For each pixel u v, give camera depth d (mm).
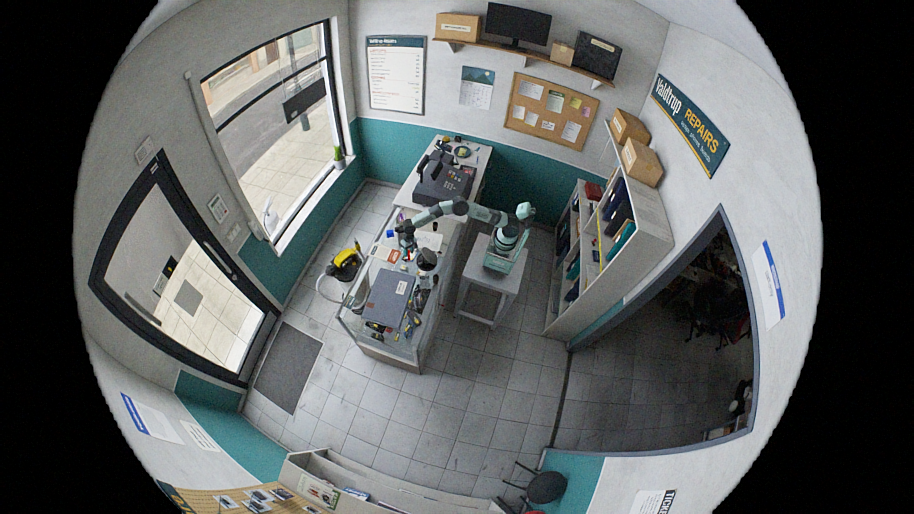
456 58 2061
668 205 1311
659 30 1086
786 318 212
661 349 2398
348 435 1854
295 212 2515
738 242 616
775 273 336
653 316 2673
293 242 2455
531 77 1985
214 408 1317
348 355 2318
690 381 2068
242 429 1373
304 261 2732
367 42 2071
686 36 805
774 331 271
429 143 2926
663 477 488
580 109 2050
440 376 2282
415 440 1901
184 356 1118
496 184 3095
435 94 2425
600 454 1073
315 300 2610
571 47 1550
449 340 2494
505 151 2717
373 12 1789
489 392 2208
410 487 1538
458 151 2614
